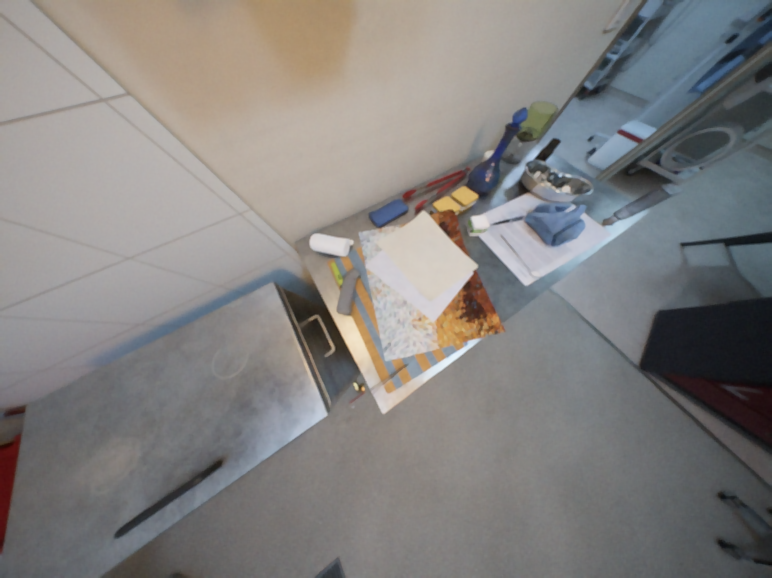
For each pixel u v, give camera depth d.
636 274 1.401
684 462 0.949
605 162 1.838
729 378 0.829
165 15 0.189
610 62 2.403
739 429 0.989
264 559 0.826
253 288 0.630
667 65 2.107
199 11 0.197
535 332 1.228
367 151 0.443
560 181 0.592
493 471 0.942
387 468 0.950
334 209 0.540
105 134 0.224
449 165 0.671
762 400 0.798
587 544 0.836
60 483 0.316
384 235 0.545
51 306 0.344
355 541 0.846
